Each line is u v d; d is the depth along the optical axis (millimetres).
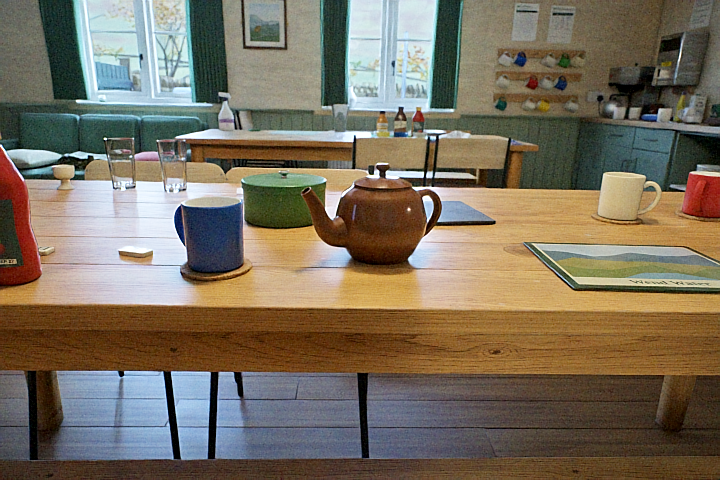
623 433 1522
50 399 1446
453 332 582
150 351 642
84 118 4066
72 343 636
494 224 978
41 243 782
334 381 1760
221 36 4097
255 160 4017
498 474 734
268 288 620
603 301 605
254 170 1405
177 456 1253
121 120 4066
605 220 1016
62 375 1757
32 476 708
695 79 3716
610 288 637
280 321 572
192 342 640
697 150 3177
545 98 4304
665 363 668
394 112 4372
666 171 3236
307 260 732
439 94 4241
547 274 697
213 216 625
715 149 3178
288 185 890
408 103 4478
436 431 1506
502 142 2835
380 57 4379
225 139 2846
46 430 1469
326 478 718
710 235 935
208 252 639
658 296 626
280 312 569
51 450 1387
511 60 4175
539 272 705
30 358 640
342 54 4134
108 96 4392
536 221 1012
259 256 745
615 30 4219
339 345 647
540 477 730
